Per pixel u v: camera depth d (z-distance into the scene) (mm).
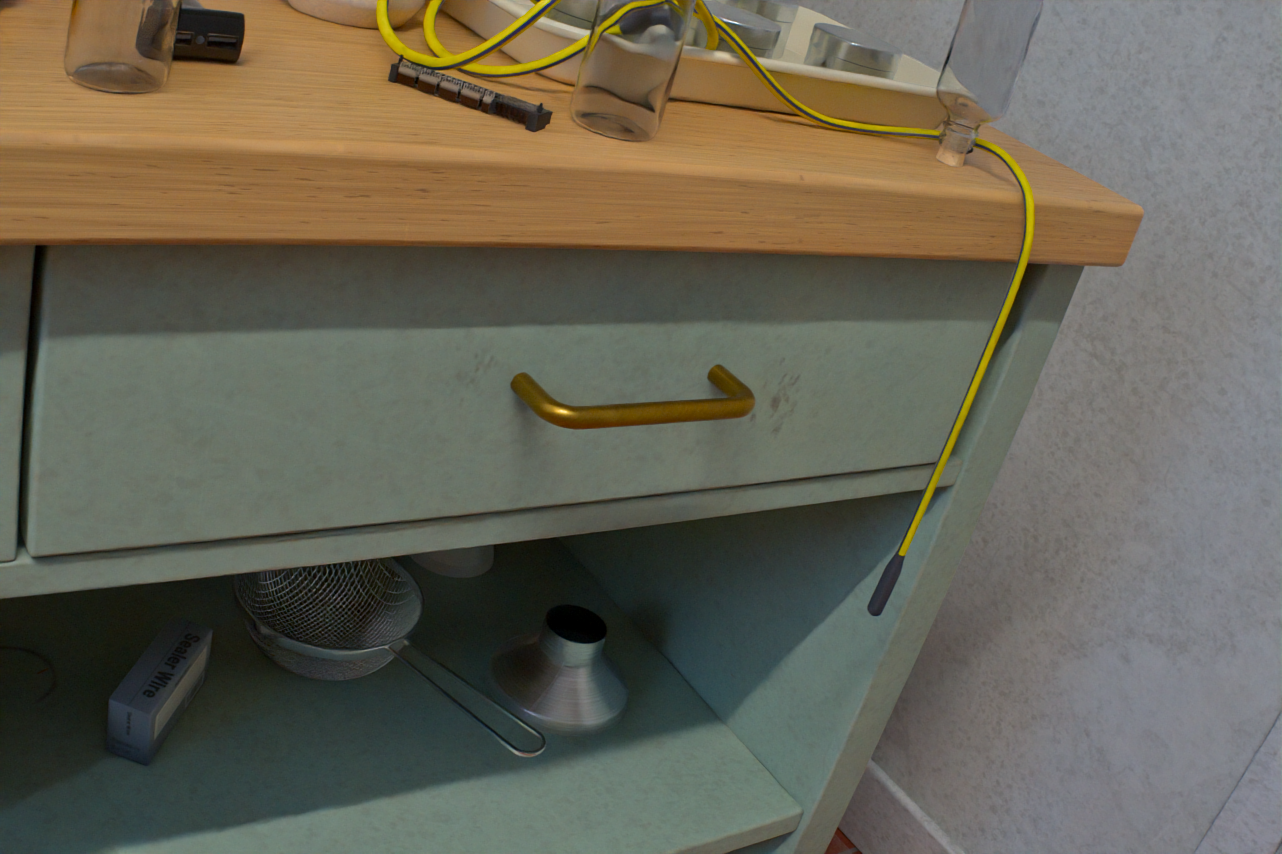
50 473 485
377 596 1047
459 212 508
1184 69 1184
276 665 940
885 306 705
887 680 910
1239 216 1150
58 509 494
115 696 799
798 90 691
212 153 440
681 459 677
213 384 507
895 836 1502
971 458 827
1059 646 1334
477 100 546
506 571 1128
